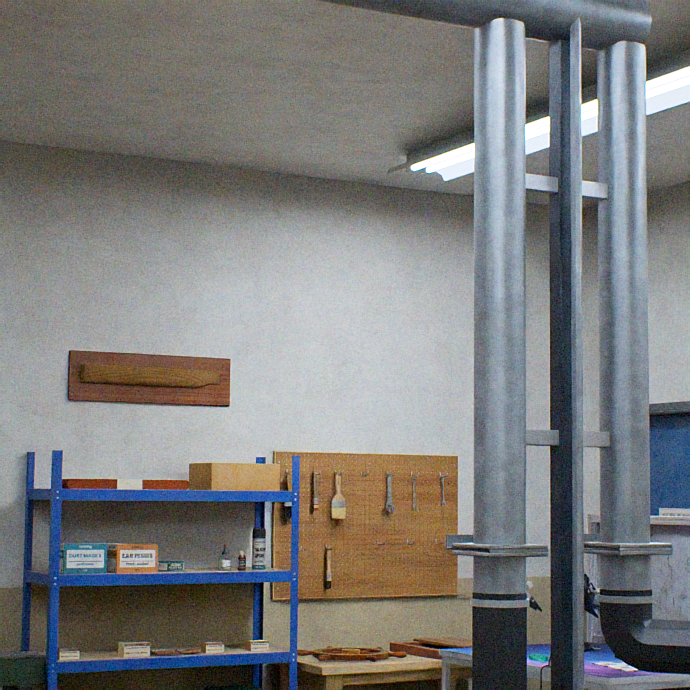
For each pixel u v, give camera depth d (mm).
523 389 2923
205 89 6325
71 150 7443
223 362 7715
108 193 7516
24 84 6273
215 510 7648
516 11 2979
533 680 8466
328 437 7983
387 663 7380
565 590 2960
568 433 2994
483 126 2966
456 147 6885
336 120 6832
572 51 3040
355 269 8142
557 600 2967
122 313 7499
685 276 8055
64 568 6867
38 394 7266
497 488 2884
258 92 6365
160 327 7588
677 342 8082
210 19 5385
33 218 7324
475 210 2976
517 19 2993
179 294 7651
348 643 7940
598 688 6401
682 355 8041
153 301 7582
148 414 7521
